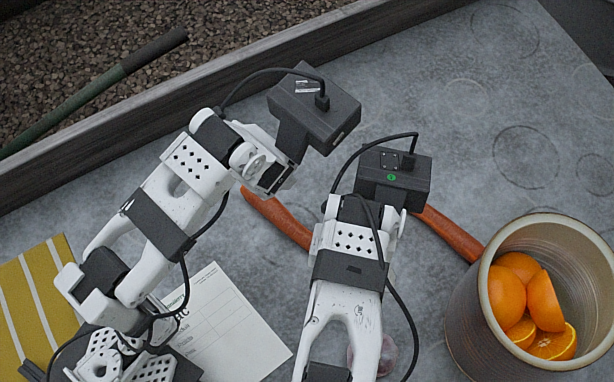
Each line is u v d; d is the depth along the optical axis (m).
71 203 0.801
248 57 0.807
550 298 0.627
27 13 2.033
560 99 0.918
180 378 0.685
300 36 0.828
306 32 0.829
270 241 0.795
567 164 0.868
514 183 0.850
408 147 0.864
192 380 0.685
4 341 0.712
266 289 0.767
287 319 0.753
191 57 1.971
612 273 0.629
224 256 0.783
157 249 0.480
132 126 0.791
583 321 0.699
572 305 0.728
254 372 0.721
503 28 0.972
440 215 0.799
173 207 0.487
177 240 0.476
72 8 2.047
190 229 0.491
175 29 1.252
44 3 2.055
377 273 0.483
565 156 0.874
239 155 0.487
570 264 0.705
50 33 1.995
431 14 0.953
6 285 0.743
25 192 0.772
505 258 0.708
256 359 0.728
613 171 0.869
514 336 0.645
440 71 0.924
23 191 0.768
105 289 0.476
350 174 0.841
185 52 1.979
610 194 0.852
